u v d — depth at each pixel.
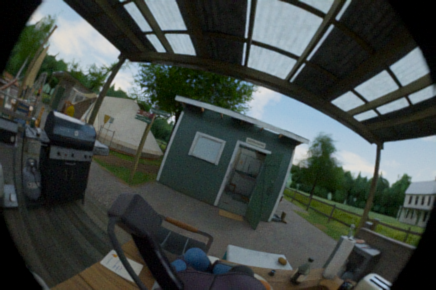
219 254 1.598
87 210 1.180
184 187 3.934
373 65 0.472
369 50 0.436
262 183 3.419
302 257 1.722
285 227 3.400
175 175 4.003
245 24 1.003
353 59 0.693
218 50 1.567
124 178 2.998
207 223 2.546
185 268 0.116
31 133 0.435
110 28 1.230
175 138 4.161
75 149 1.028
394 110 0.665
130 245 0.407
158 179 4.013
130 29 1.267
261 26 0.961
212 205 3.791
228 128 4.074
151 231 0.056
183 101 3.845
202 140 4.118
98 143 1.579
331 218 5.050
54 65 14.909
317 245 2.250
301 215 5.422
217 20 1.047
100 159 3.276
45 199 0.597
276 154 3.307
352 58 0.691
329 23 0.470
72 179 1.023
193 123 4.178
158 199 2.796
